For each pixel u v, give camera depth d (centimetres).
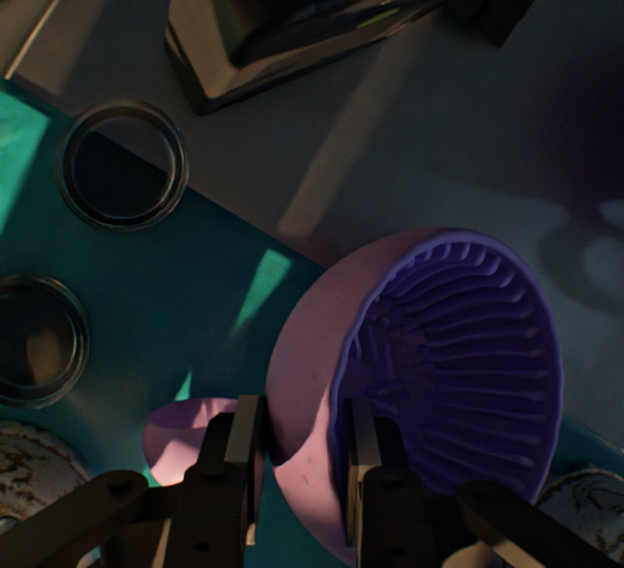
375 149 22.1
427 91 22.3
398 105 22.1
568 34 23.4
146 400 21.1
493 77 22.8
